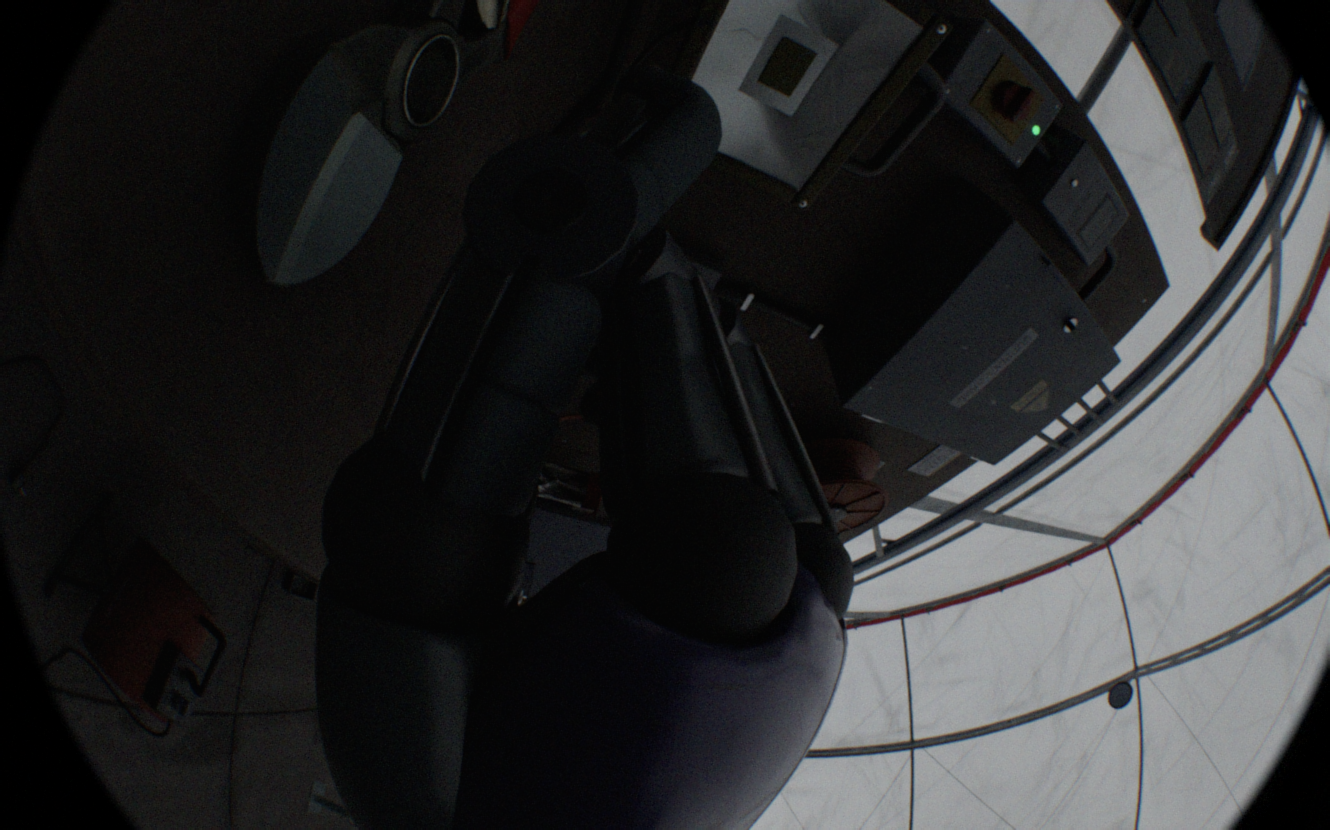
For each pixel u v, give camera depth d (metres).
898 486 1.124
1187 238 0.559
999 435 0.675
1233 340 0.725
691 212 0.553
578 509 1.340
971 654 3.643
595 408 0.106
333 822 0.728
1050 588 3.407
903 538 1.545
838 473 0.864
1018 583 3.666
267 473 0.063
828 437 0.946
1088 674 2.374
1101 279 0.458
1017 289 0.425
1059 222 0.396
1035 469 1.043
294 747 0.699
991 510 2.085
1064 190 0.354
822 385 0.811
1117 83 0.368
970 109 0.312
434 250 0.133
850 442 0.872
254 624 0.678
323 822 0.643
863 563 1.648
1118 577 2.621
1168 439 1.446
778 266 0.612
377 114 0.053
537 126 0.186
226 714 0.392
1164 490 1.974
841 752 3.498
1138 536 2.541
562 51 0.158
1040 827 1.408
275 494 0.066
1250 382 0.850
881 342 0.577
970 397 0.597
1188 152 0.204
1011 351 0.509
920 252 0.524
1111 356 0.476
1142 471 1.771
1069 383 0.544
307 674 0.963
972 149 0.412
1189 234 0.544
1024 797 1.886
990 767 2.487
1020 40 0.260
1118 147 0.498
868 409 0.638
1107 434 1.371
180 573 0.379
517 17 0.077
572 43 0.164
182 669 0.178
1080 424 0.848
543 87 0.163
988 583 3.744
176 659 0.173
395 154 0.066
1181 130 0.185
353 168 0.056
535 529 0.596
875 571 2.938
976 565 3.046
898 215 0.518
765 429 0.059
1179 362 0.965
